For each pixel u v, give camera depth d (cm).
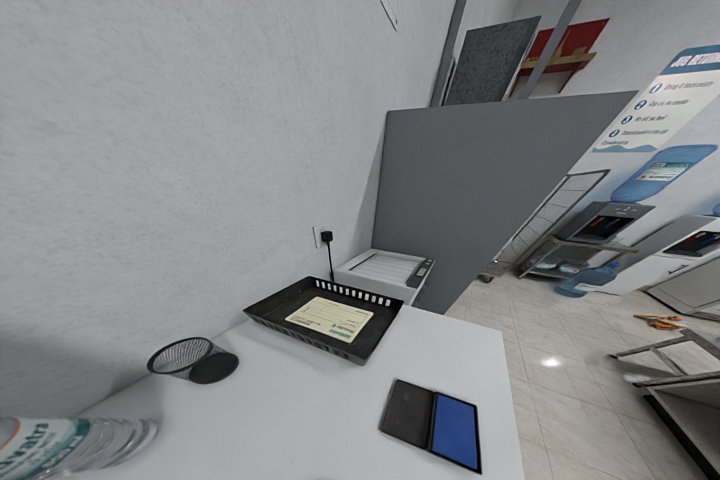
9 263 17.1
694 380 84.5
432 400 29.5
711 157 128.4
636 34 108.7
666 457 74.6
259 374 32.8
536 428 81.5
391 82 50.3
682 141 128.3
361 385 31.9
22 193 16.2
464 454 23.4
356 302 53.0
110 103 17.7
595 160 149.7
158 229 24.6
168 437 24.4
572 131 43.8
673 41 106.2
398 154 61.1
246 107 26.5
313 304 51.0
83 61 15.8
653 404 92.0
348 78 38.4
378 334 42.3
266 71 26.5
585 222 157.1
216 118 24.4
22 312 18.9
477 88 74.1
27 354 20.4
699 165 132.6
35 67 14.4
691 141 126.9
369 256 79.7
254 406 28.2
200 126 23.5
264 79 26.7
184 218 26.4
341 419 27.2
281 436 25.1
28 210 16.7
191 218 27.1
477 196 61.1
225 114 24.9
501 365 36.8
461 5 58.0
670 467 71.9
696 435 74.7
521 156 50.2
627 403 93.2
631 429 82.9
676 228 149.8
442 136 53.5
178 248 27.5
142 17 17.0
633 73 117.6
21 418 15.2
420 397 30.3
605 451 75.4
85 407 26.9
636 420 86.3
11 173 15.4
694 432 75.6
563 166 48.5
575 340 131.2
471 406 28.6
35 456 14.8
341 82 37.5
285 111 31.1
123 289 24.5
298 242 48.7
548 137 45.9
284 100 30.2
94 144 18.0
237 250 35.4
